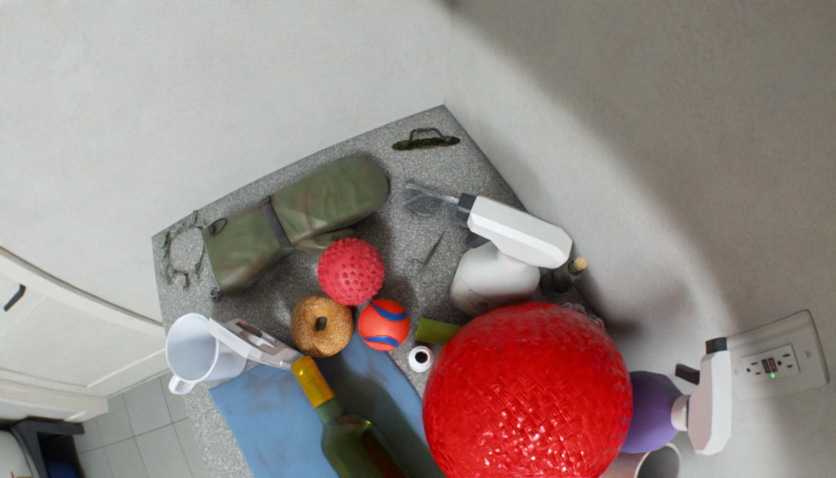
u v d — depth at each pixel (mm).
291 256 482
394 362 419
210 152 440
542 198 463
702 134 193
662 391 236
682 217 247
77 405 874
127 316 613
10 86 146
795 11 67
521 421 207
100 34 202
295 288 462
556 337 242
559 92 333
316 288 462
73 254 396
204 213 514
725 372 172
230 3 276
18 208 253
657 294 312
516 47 356
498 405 219
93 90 245
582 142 338
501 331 264
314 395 352
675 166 234
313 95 459
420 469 360
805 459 105
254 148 485
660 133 235
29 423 631
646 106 236
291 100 446
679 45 173
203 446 357
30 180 248
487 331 273
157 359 1070
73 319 602
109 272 492
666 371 326
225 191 525
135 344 902
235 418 379
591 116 306
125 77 265
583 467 194
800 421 125
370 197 474
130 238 468
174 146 391
